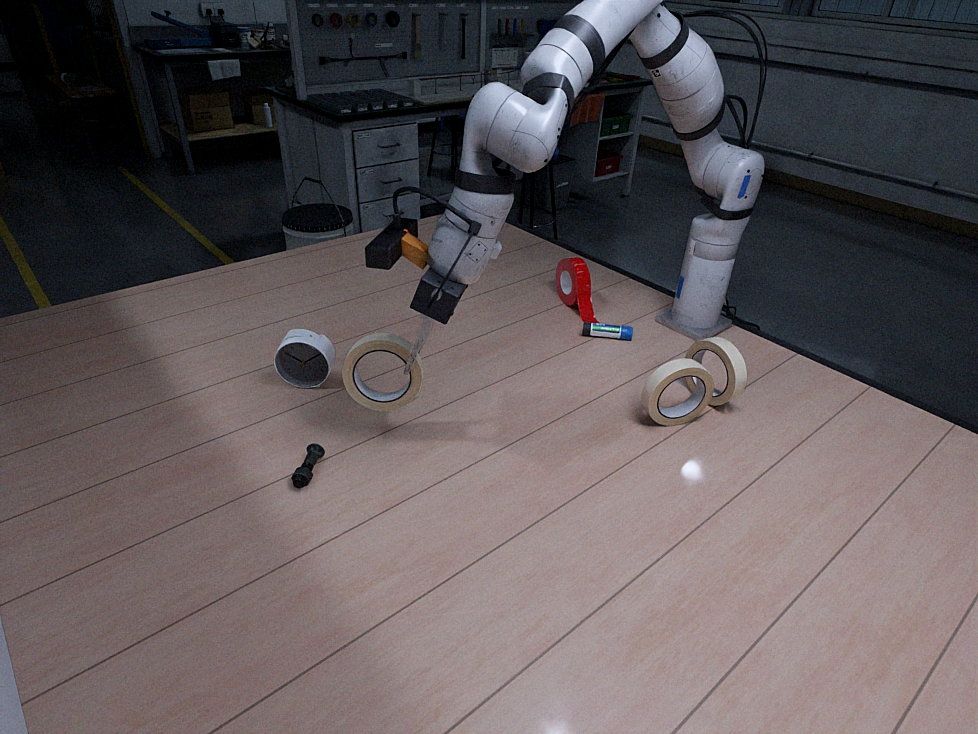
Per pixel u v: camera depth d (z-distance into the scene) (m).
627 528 0.796
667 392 1.054
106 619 0.657
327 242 1.523
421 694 0.606
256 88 4.997
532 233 1.642
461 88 3.571
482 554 0.751
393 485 0.841
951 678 0.645
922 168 4.348
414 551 0.750
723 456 0.922
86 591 0.684
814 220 4.425
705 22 5.146
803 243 4.039
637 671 0.636
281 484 0.833
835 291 3.450
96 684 0.600
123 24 4.428
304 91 3.152
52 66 6.799
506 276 1.407
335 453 0.889
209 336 1.136
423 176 4.874
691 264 1.161
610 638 0.666
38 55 6.931
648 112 5.838
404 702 0.599
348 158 3.076
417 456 0.892
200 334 1.141
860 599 0.722
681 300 1.207
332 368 1.068
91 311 1.192
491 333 1.192
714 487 0.866
